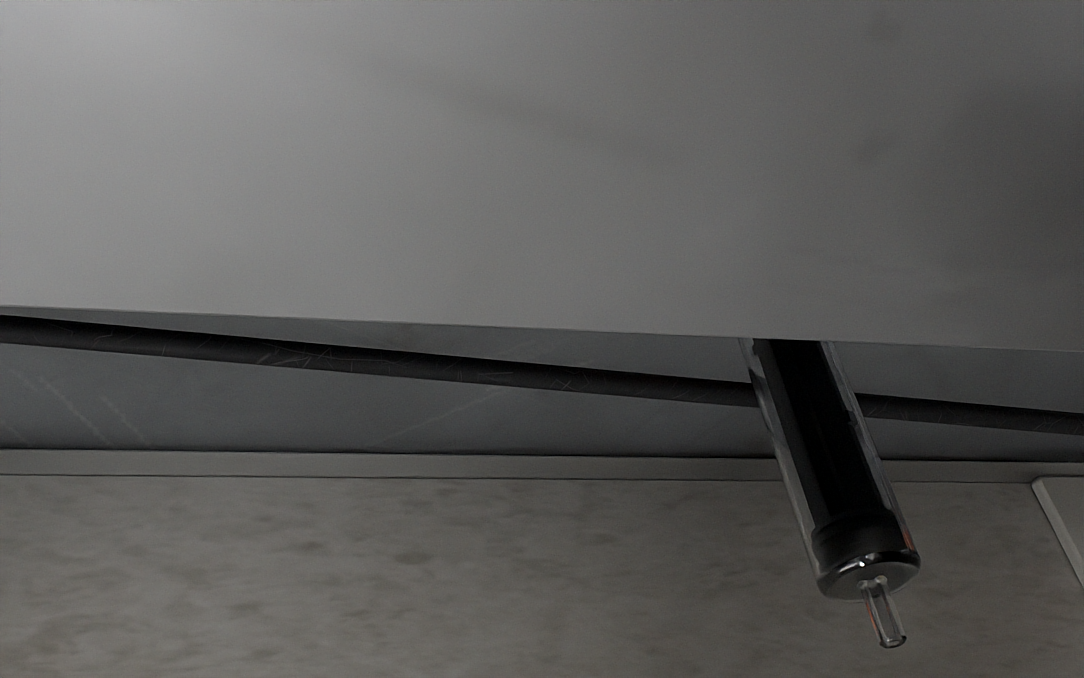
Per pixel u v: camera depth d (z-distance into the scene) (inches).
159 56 3.91
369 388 10.82
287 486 10.98
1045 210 5.17
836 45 4.25
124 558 10.07
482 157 4.47
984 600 11.79
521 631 10.39
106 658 9.39
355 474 11.39
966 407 9.69
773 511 12.06
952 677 11.02
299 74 4.04
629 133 4.47
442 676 9.90
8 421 10.51
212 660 9.57
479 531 11.08
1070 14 4.27
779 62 4.28
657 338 10.77
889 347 11.38
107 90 3.99
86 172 4.27
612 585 10.96
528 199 4.69
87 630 9.53
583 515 11.49
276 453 11.38
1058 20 4.29
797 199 4.90
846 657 10.93
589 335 10.59
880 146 4.70
